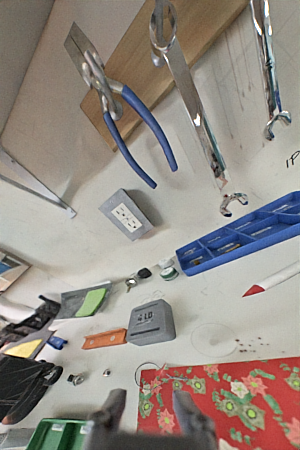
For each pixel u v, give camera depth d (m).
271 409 0.095
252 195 0.291
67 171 0.276
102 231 0.369
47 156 0.260
